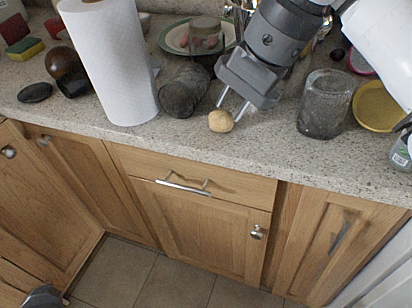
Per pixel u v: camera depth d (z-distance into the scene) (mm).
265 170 486
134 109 545
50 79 736
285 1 331
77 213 1107
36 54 851
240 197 634
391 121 512
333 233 605
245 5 569
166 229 954
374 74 631
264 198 602
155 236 1108
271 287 1065
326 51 721
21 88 716
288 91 570
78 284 1245
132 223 1109
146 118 574
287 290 976
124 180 831
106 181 897
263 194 593
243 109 469
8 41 892
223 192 644
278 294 1035
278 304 1125
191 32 602
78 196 1084
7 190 803
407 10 276
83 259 1199
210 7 924
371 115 528
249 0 570
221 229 797
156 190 759
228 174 584
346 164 458
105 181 898
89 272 1279
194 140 528
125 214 1058
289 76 536
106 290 1217
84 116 609
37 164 882
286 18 335
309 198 547
